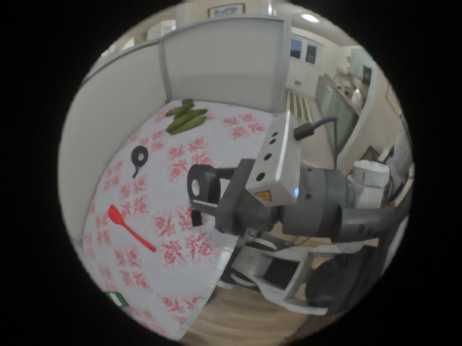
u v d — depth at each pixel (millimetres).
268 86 516
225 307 582
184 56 454
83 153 221
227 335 281
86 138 221
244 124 556
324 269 145
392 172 96
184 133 528
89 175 294
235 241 297
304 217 108
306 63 2143
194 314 147
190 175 239
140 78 419
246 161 192
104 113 298
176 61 488
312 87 2700
